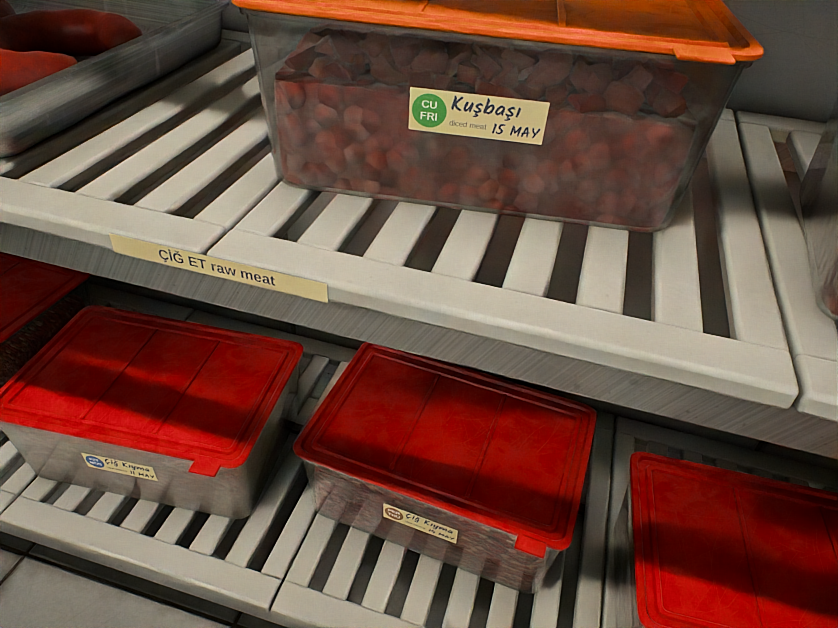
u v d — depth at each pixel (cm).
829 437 30.1
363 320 34.2
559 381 32.8
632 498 58.3
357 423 63.5
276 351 70.8
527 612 81.0
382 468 59.2
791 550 55.5
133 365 67.9
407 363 70.4
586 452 62.0
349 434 62.3
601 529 68.2
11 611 77.6
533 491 58.4
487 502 57.2
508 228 70.1
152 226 35.8
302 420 101.6
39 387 64.7
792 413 29.8
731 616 50.6
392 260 34.7
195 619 78.0
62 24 52.4
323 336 89.1
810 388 28.8
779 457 77.4
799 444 30.8
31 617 77.2
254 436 61.1
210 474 57.5
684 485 60.1
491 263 73.5
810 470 76.2
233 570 62.2
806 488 60.4
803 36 51.8
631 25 34.0
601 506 70.4
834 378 29.4
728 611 50.9
